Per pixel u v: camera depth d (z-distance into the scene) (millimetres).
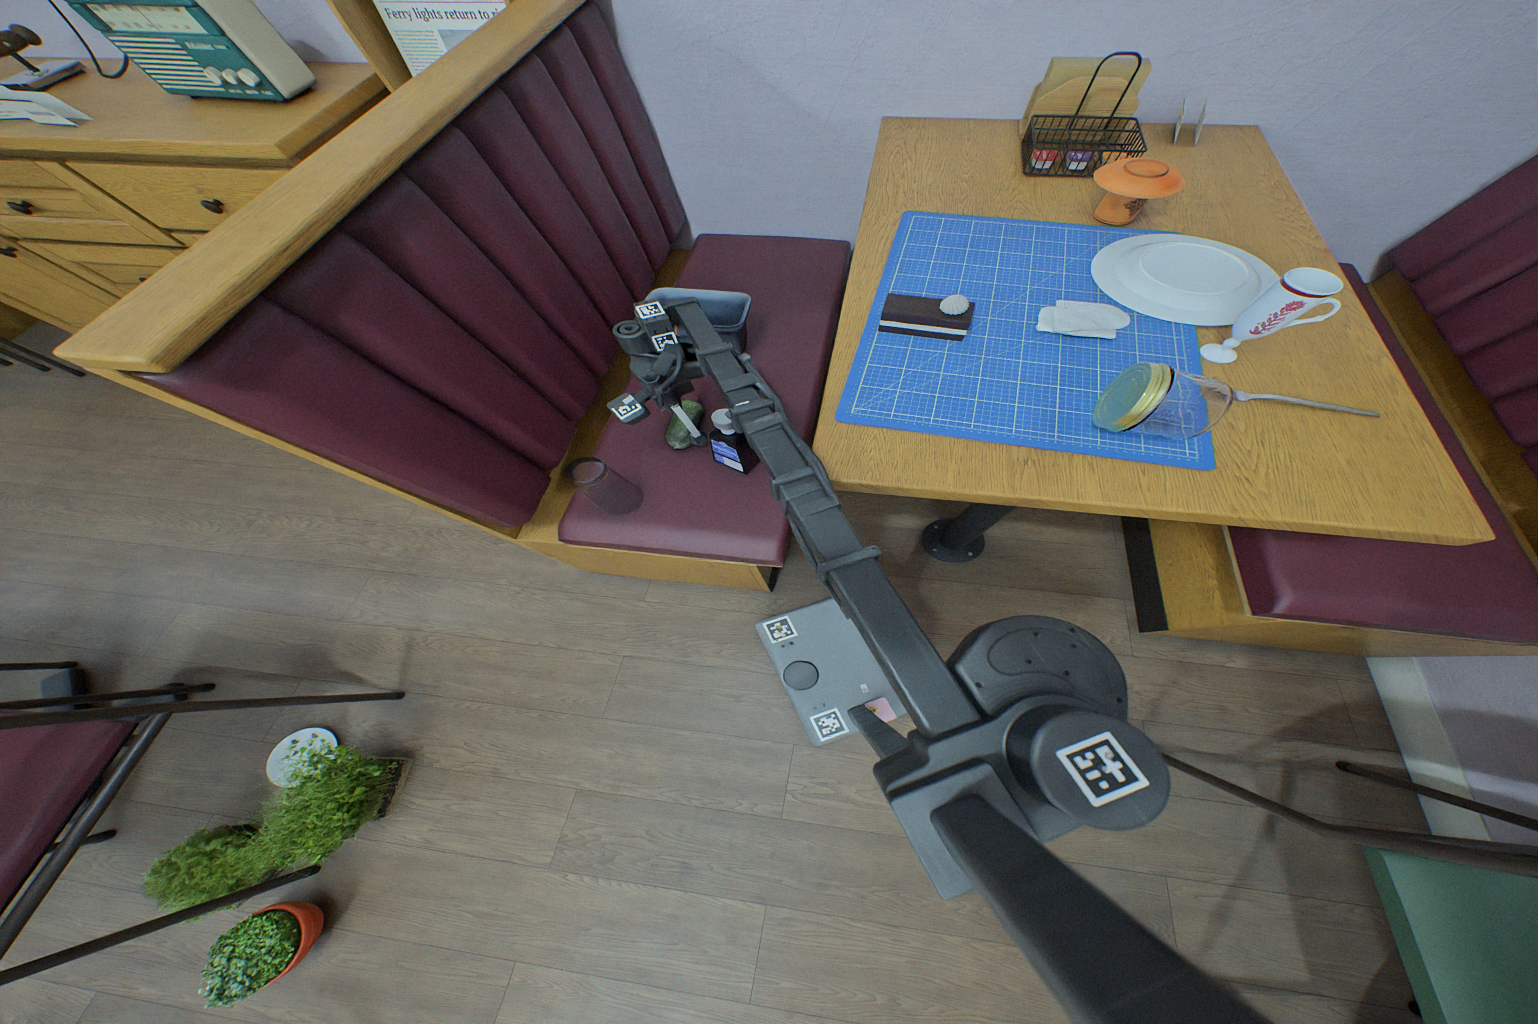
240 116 899
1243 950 878
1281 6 777
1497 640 780
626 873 959
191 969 905
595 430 1057
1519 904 569
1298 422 580
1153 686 1103
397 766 1038
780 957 891
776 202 1214
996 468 559
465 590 1265
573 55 803
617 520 862
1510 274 915
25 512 1424
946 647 1159
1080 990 137
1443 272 1007
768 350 1066
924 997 859
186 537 1367
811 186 1162
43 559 1345
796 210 1229
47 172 968
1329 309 674
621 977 883
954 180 863
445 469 655
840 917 917
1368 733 1045
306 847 869
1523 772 853
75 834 681
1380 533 519
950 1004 854
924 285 719
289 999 881
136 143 872
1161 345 645
